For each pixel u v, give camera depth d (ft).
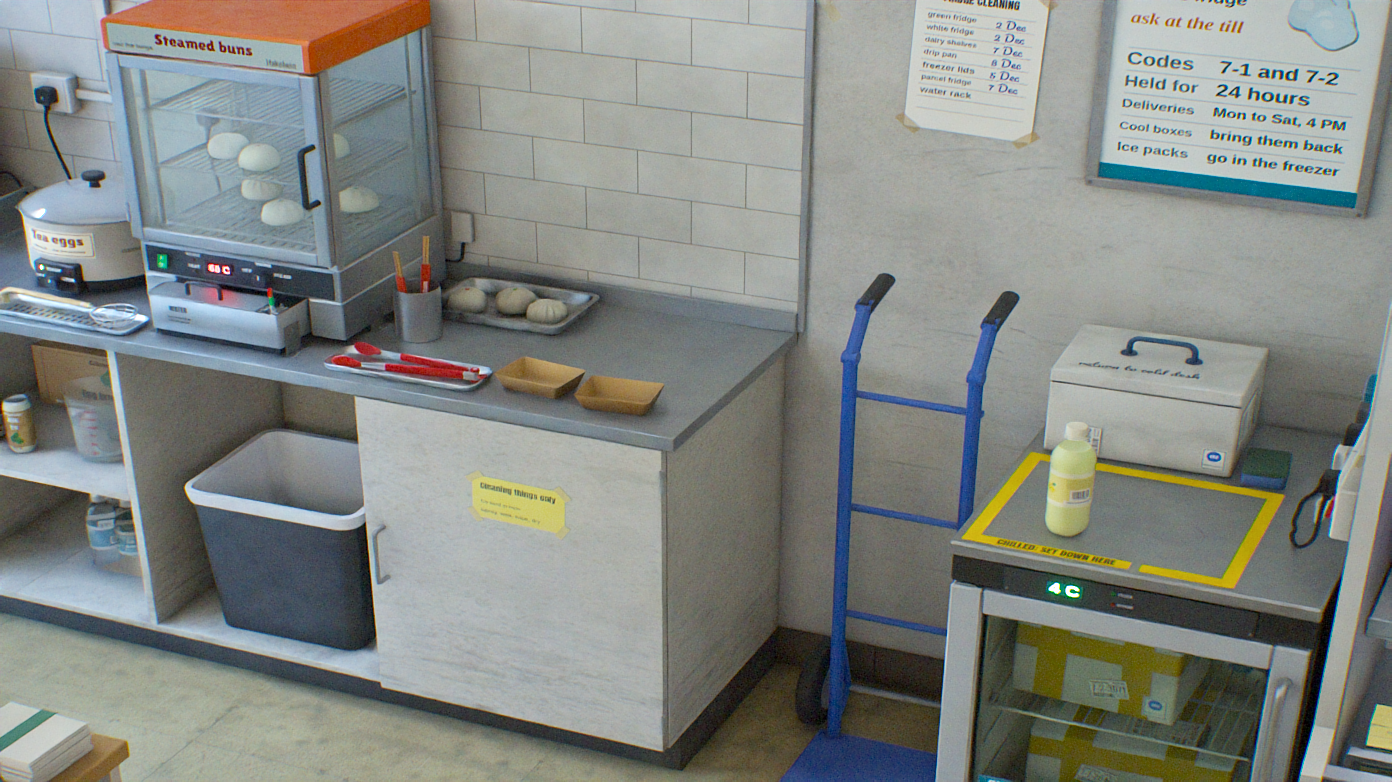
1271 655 10.758
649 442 12.157
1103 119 11.976
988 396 13.164
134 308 13.563
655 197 13.346
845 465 12.844
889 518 13.891
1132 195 12.163
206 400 14.491
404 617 13.585
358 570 13.918
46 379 15.227
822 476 13.929
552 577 12.945
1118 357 11.917
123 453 13.914
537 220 13.766
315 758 13.789
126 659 14.861
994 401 13.166
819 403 13.659
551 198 13.642
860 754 13.780
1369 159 11.500
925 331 13.108
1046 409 13.055
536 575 12.986
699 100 12.893
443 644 13.572
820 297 13.272
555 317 13.456
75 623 15.175
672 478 12.387
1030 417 13.125
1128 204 12.199
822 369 13.525
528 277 13.973
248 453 14.549
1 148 15.201
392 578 13.457
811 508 14.088
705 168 13.108
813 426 13.763
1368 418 11.002
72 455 14.600
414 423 12.760
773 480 13.892
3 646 15.017
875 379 13.413
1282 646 10.724
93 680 14.622
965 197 12.564
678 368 12.941
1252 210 11.938
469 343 13.283
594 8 12.857
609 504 12.499
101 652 14.943
